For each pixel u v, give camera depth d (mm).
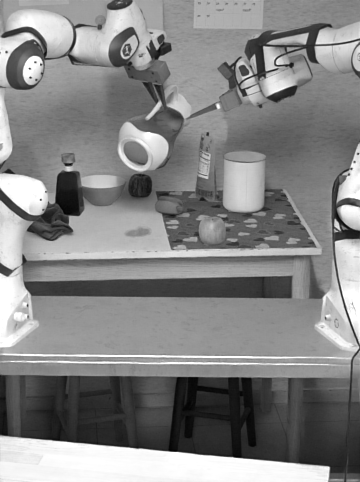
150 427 4074
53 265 3437
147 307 3282
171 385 4202
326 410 4198
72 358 2990
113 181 3868
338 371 2995
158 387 4200
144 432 4040
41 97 3860
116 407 3900
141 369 2999
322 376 3000
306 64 3345
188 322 3186
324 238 4078
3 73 2890
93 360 2991
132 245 3455
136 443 3764
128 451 1952
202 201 3821
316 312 3255
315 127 3958
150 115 3433
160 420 4121
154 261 3456
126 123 3458
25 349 3018
